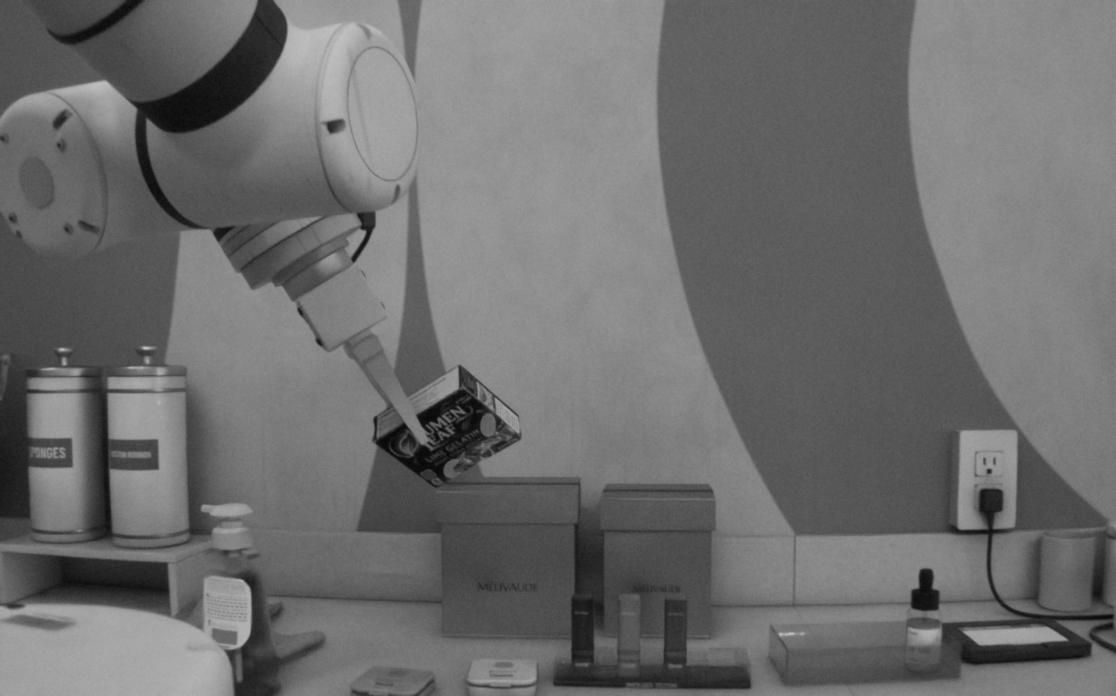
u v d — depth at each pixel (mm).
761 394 1056
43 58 1142
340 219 614
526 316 1081
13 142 458
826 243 1046
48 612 305
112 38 346
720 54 1054
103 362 1136
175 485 1021
